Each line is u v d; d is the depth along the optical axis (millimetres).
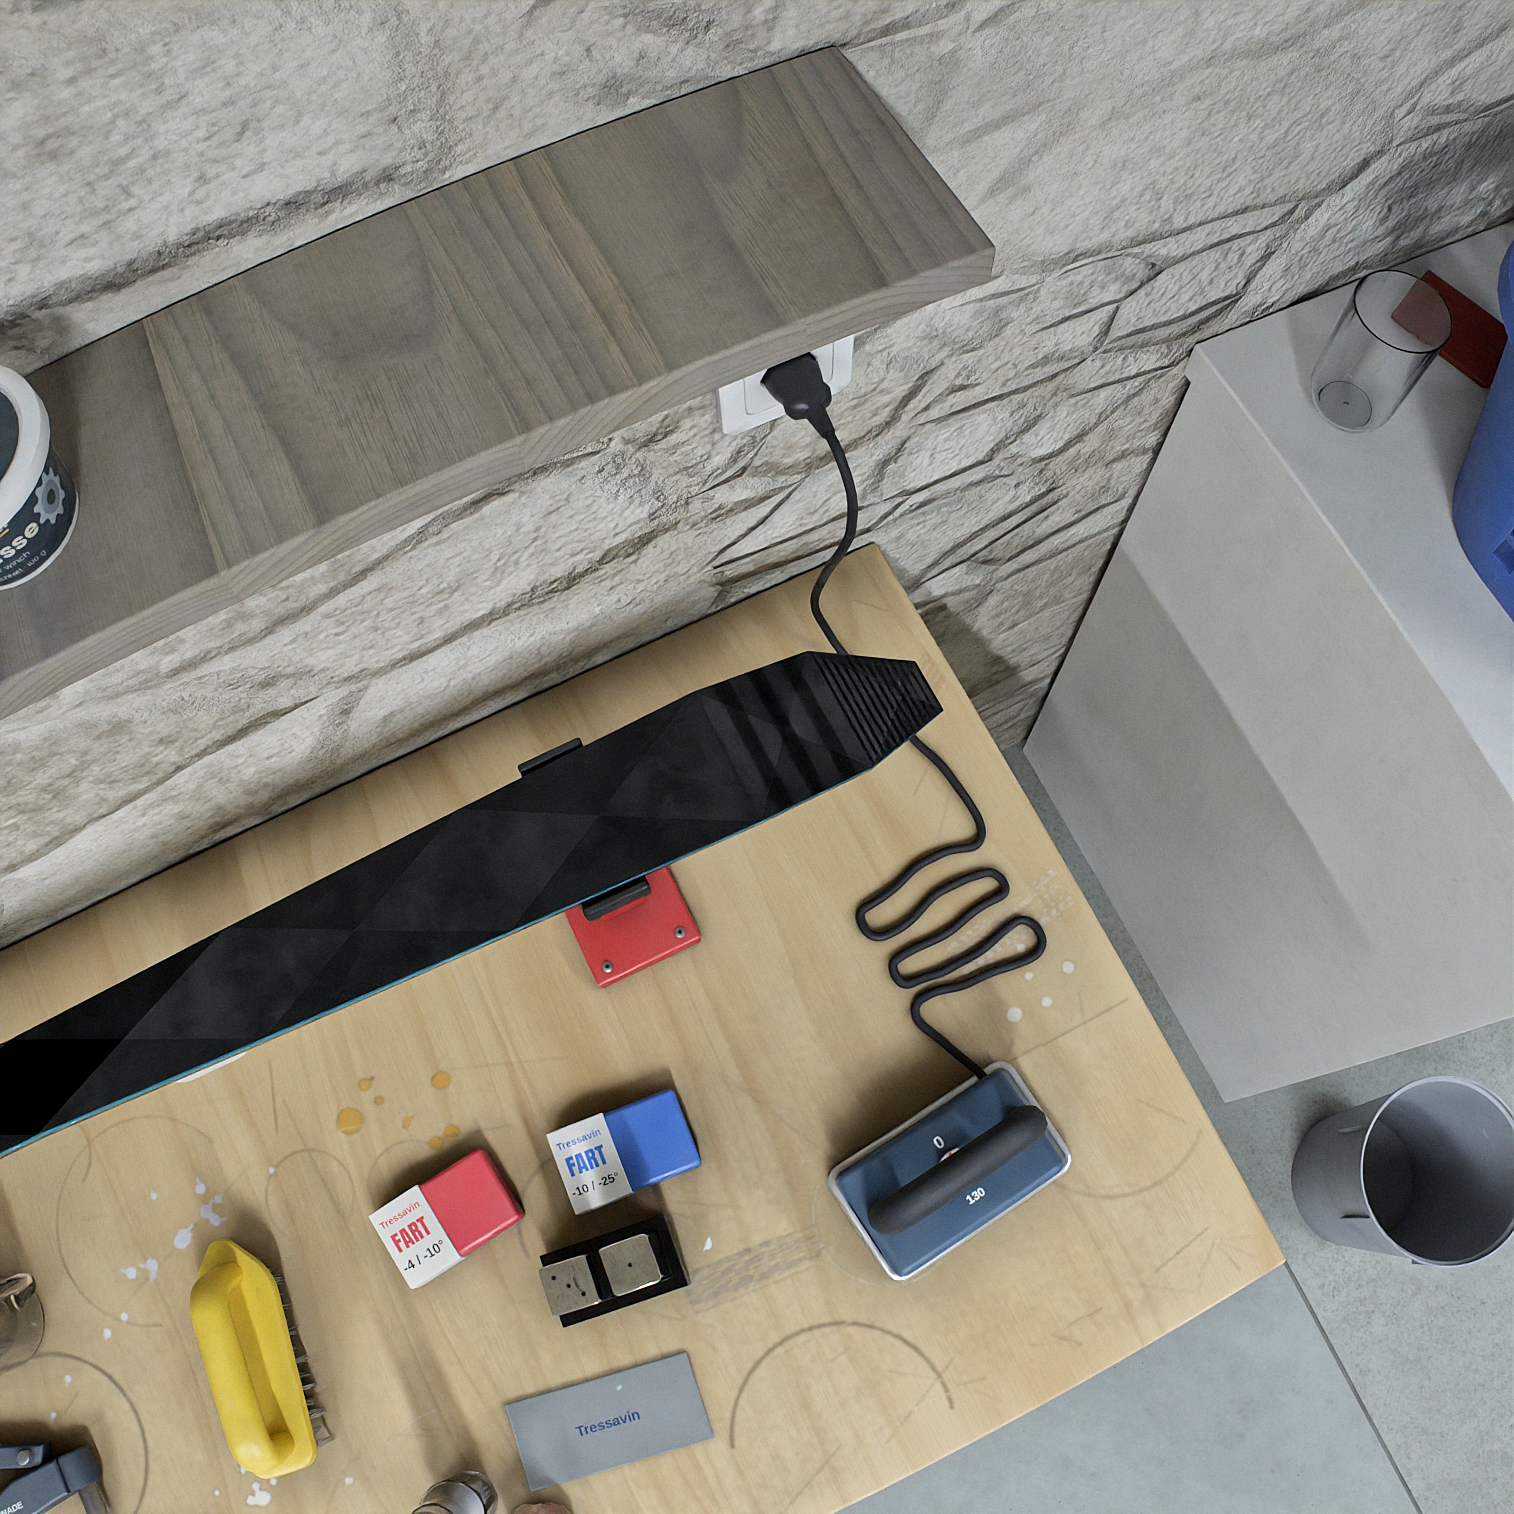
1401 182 871
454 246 497
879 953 899
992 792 938
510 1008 890
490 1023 886
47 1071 738
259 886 923
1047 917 905
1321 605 957
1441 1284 1530
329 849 932
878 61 559
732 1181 847
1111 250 791
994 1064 856
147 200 445
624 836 786
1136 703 1368
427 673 871
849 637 983
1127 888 1637
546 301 485
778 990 892
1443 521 900
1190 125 704
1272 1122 1613
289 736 854
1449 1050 1637
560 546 811
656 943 890
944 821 931
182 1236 834
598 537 823
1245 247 861
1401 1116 1551
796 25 518
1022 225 726
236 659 745
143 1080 736
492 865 781
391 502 459
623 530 830
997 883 915
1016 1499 1460
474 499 723
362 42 432
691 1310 818
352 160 478
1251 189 795
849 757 810
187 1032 747
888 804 937
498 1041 882
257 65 419
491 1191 827
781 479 865
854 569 1003
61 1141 857
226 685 763
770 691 823
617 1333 813
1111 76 636
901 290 489
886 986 891
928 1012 884
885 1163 806
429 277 491
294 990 755
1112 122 672
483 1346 810
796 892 915
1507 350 748
